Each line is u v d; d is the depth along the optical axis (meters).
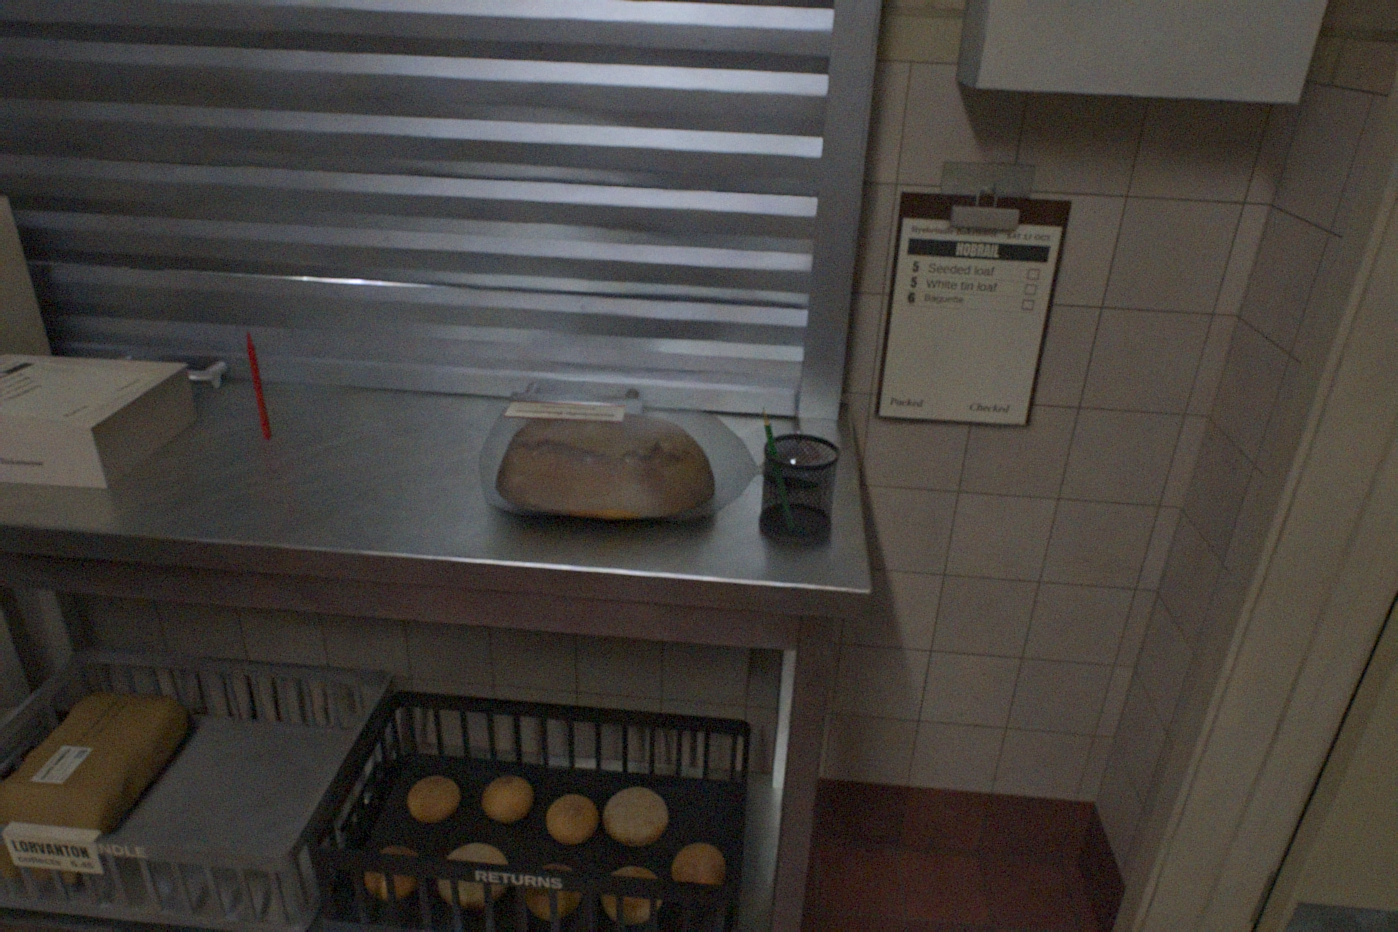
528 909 1.417
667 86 1.205
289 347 1.385
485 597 1.055
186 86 1.252
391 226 1.308
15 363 1.219
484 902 1.323
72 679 1.696
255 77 1.240
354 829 1.521
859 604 0.979
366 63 1.225
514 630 1.672
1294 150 1.208
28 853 1.326
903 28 1.206
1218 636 1.289
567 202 1.270
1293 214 1.200
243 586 1.076
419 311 1.345
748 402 1.346
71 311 1.393
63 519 1.034
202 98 1.260
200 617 1.716
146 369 1.220
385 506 1.086
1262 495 1.202
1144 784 1.526
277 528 1.034
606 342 1.346
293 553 1.009
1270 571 1.197
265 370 1.385
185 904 1.354
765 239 1.271
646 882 1.283
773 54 1.187
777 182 1.247
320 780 1.628
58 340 1.410
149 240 1.340
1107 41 1.059
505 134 1.248
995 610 1.574
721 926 1.306
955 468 1.468
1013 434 1.435
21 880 1.427
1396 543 1.166
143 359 1.393
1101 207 1.282
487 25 1.198
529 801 1.567
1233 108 1.215
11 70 1.261
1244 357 1.300
